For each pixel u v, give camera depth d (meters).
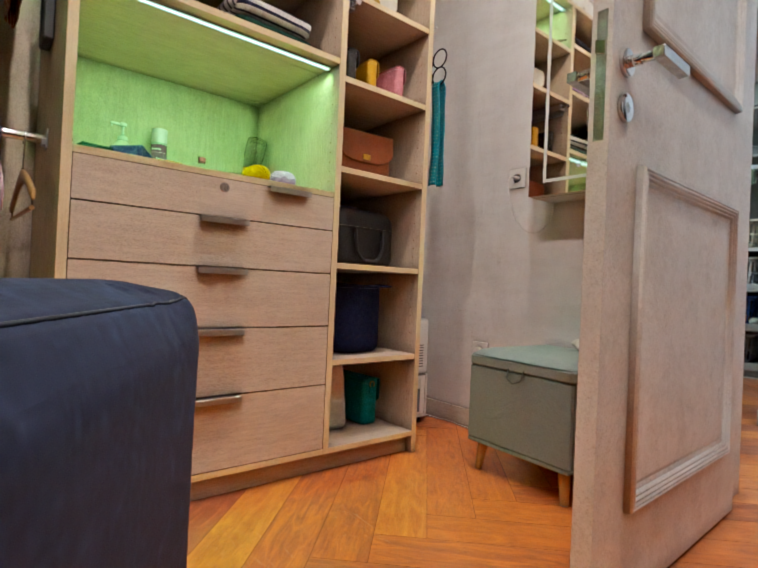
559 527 1.336
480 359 1.721
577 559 0.918
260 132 2.078
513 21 2.179
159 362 0.411
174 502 0.475
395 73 1.858
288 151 1.888
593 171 0.925
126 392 0.336
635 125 0.979
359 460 1.768
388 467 1.721
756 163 4.410
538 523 1.354
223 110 2.001
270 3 1.851
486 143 2.265
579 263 1.899
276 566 1.094
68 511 0.259
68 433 0.256
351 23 1.851
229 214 1.414
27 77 1.592
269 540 1.202
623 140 0.946
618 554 0.974
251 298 1.462
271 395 1.510
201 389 1.374
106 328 0.339
